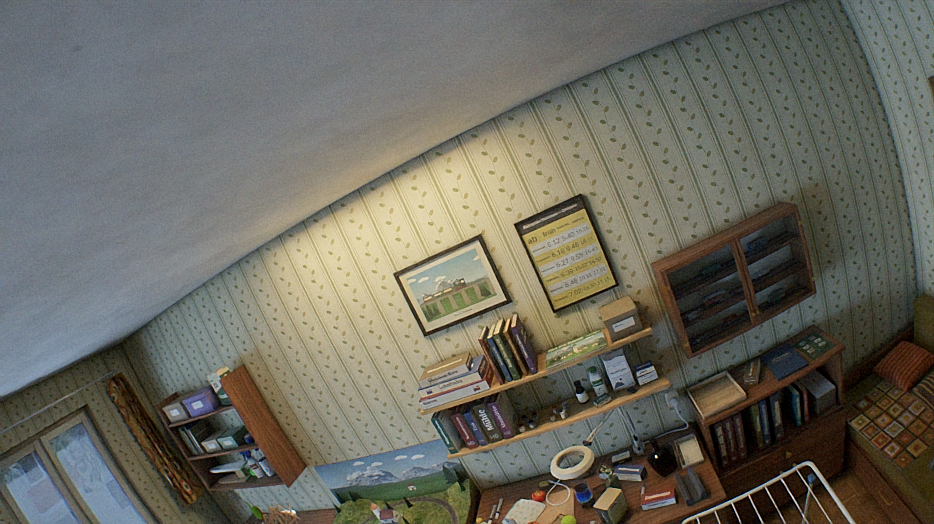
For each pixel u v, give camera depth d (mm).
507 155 1761
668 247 1714
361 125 1002
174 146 548
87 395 1996
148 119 429
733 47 1490
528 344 1796
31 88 209
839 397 1418
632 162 1677
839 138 1452
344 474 2253
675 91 1585
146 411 2377
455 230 1859
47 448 1496
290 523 1896
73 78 253
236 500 2569
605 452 1944
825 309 1612
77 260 652
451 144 1791
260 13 379
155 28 288
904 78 1090
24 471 1230
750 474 1525
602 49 1277
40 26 165
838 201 1510
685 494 1356
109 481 1895
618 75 1616
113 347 2413
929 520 643
